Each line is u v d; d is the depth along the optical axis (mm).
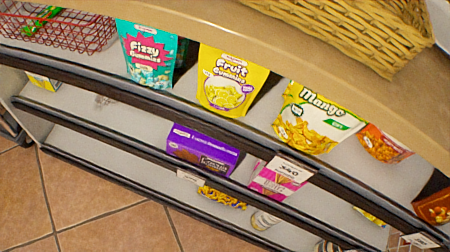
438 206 409
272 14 226
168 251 1065
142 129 734
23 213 1057
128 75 491
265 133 480
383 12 161
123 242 1061
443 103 231
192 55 513
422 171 496
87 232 1059
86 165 983
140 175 992
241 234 971
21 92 742
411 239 483
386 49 195
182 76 498
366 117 240
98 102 746
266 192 691
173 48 391
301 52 222
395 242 1141
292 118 420
